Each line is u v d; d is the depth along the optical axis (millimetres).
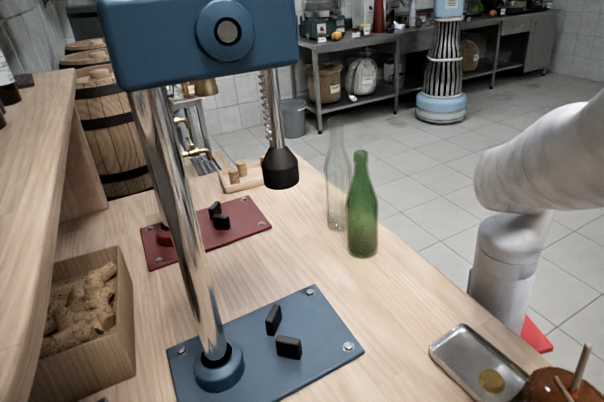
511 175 396
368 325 577
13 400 174
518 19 4308
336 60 4042
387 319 585
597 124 204
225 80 3546
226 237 774
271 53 365
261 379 501
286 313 595
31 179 347
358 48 4120
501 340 542
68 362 469
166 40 318
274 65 372
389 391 486
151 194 961
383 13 3556
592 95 4164
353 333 566
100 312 530
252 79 3667
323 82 3528
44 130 463
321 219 825
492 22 4155
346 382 499
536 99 4131
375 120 3825
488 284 606
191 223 404
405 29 3716
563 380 413
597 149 216
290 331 565
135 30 304
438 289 633
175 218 393
